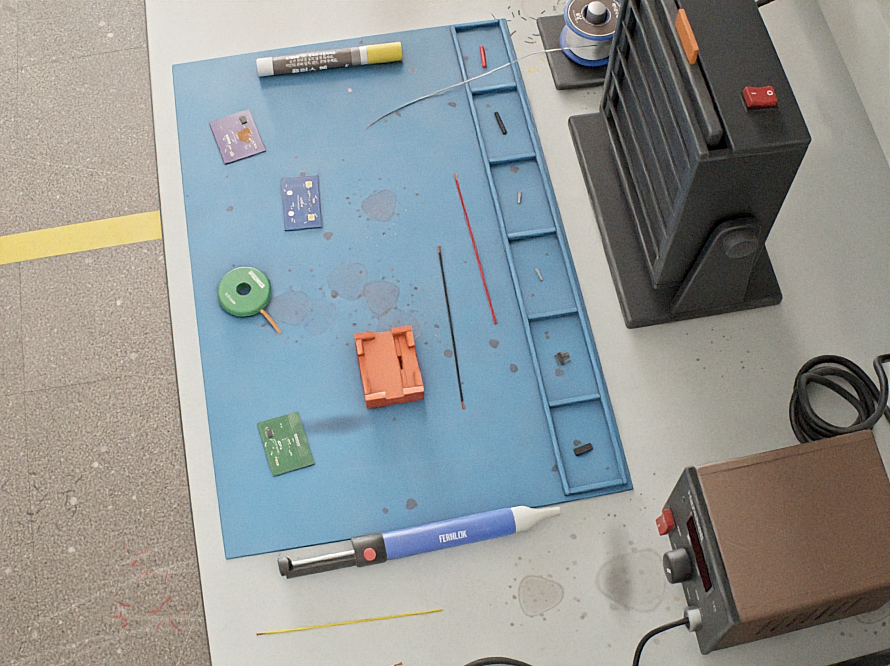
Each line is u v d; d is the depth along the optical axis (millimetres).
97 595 1640
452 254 1012
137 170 1952
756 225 875
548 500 919
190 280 999
